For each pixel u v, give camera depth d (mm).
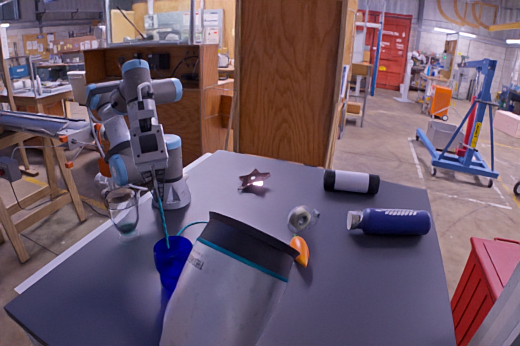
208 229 440
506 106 7392
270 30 2410
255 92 2686
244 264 395
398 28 8874
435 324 544
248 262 395
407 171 3509
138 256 712
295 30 2342
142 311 563
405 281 663
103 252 712
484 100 2866
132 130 597
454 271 1926
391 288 644
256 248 405
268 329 546
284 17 2326
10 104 2677
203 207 934
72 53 7162
